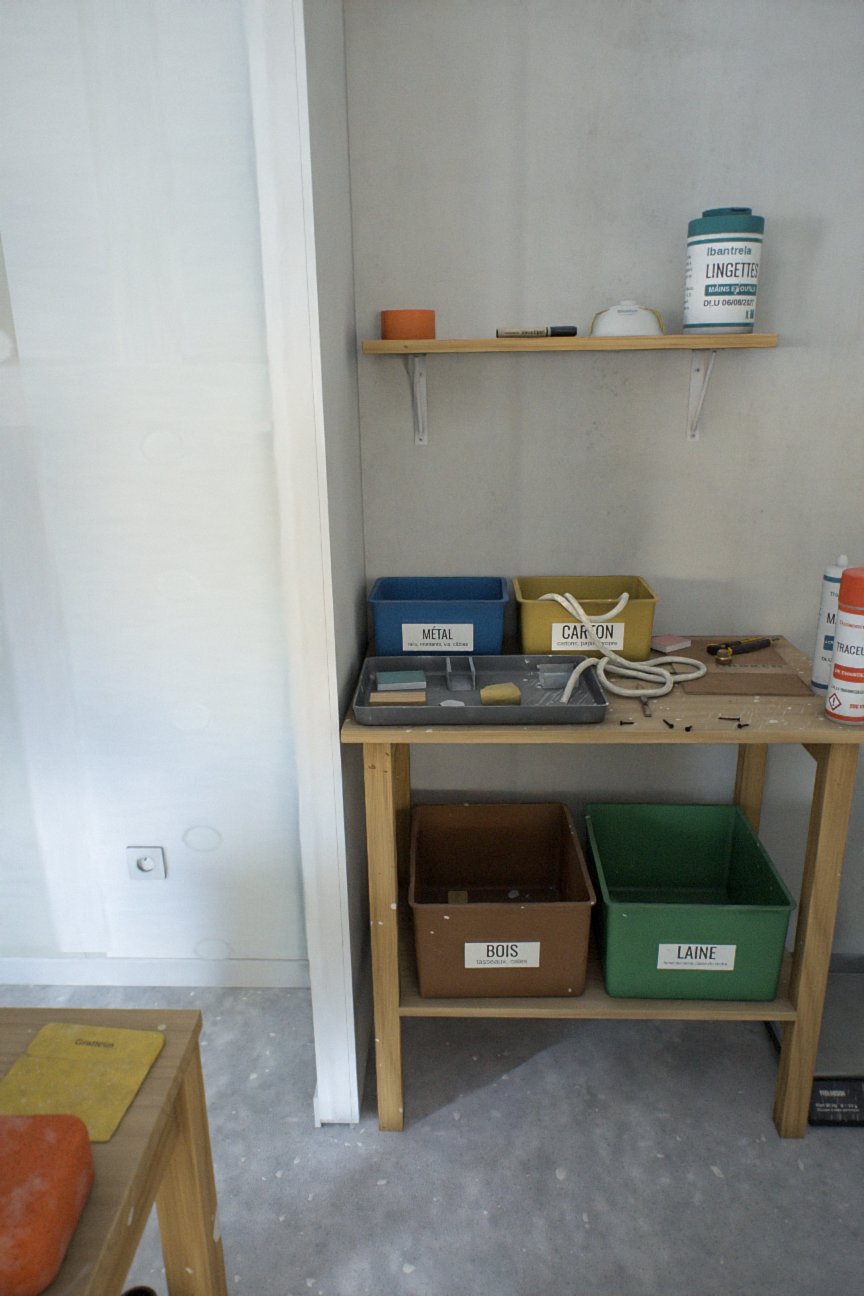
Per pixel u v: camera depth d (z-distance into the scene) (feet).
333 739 4.757
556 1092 5.787
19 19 4.946
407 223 5.374
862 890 6.626
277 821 6.397
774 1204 5.004
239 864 6.515
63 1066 2.598
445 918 5.103
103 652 6.056
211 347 5.433
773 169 5.217
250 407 5.532
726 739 4.544
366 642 6.066
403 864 6.420
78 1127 2.175
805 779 6.374
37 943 6.788
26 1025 2.785
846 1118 5.447
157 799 6.379
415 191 5.320
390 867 4.951
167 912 6.661
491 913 5.092
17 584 5.931
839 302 5.420
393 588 5.968
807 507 5.796
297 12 3.757
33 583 5.925
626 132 5.187
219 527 5.767
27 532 5.822
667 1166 5.248
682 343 4.999
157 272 5.315
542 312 5.498
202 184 5.163
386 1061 5.352
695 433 5.659
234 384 5.493
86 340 5.447
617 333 5.083
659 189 5.270
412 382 5.650
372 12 5.052
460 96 5.162
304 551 4.454
